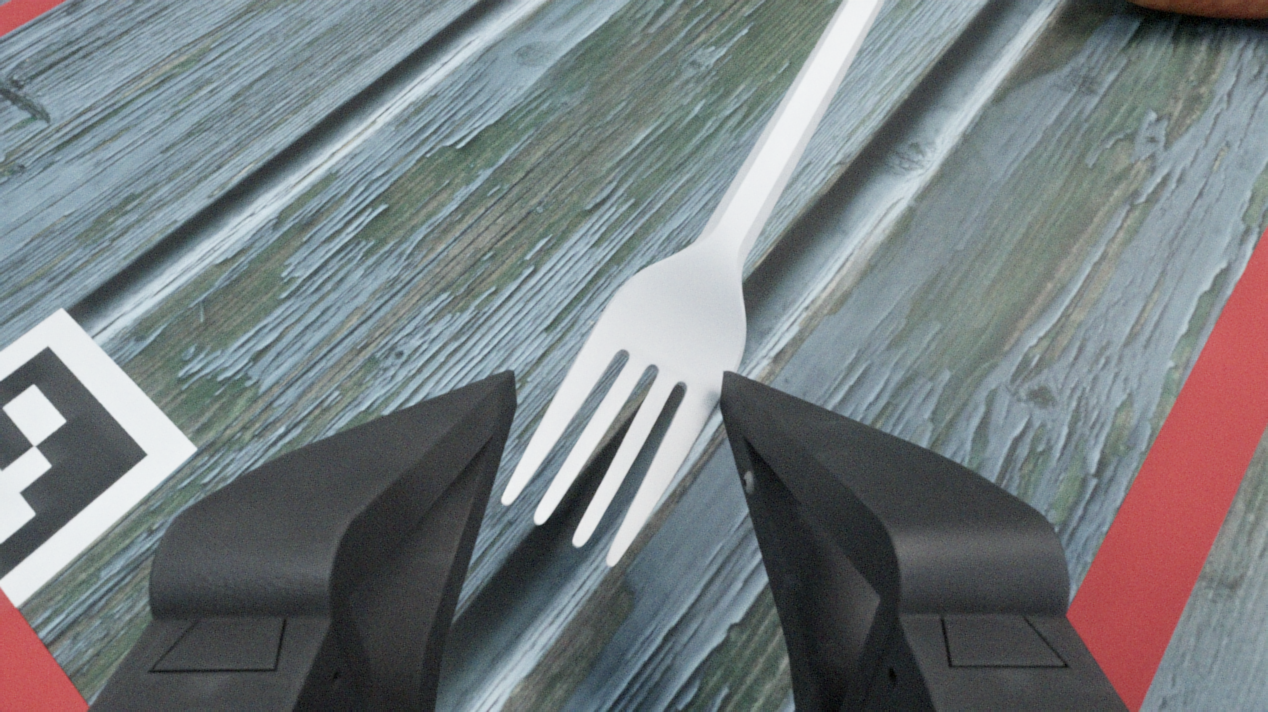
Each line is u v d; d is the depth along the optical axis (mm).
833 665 100
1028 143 255
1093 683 66
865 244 237
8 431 222
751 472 126
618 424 211
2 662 188
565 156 265
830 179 252
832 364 216
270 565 69
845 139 261
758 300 229
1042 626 71
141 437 218
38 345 237
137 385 227
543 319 231
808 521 117
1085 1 289
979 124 260
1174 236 232
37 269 253
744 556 190
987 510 76
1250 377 206
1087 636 176
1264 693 168
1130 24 281
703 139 265
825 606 105
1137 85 265
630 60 289
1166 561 183
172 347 234
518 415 214
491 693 178
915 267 232
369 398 220
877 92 272
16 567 201
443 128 276
